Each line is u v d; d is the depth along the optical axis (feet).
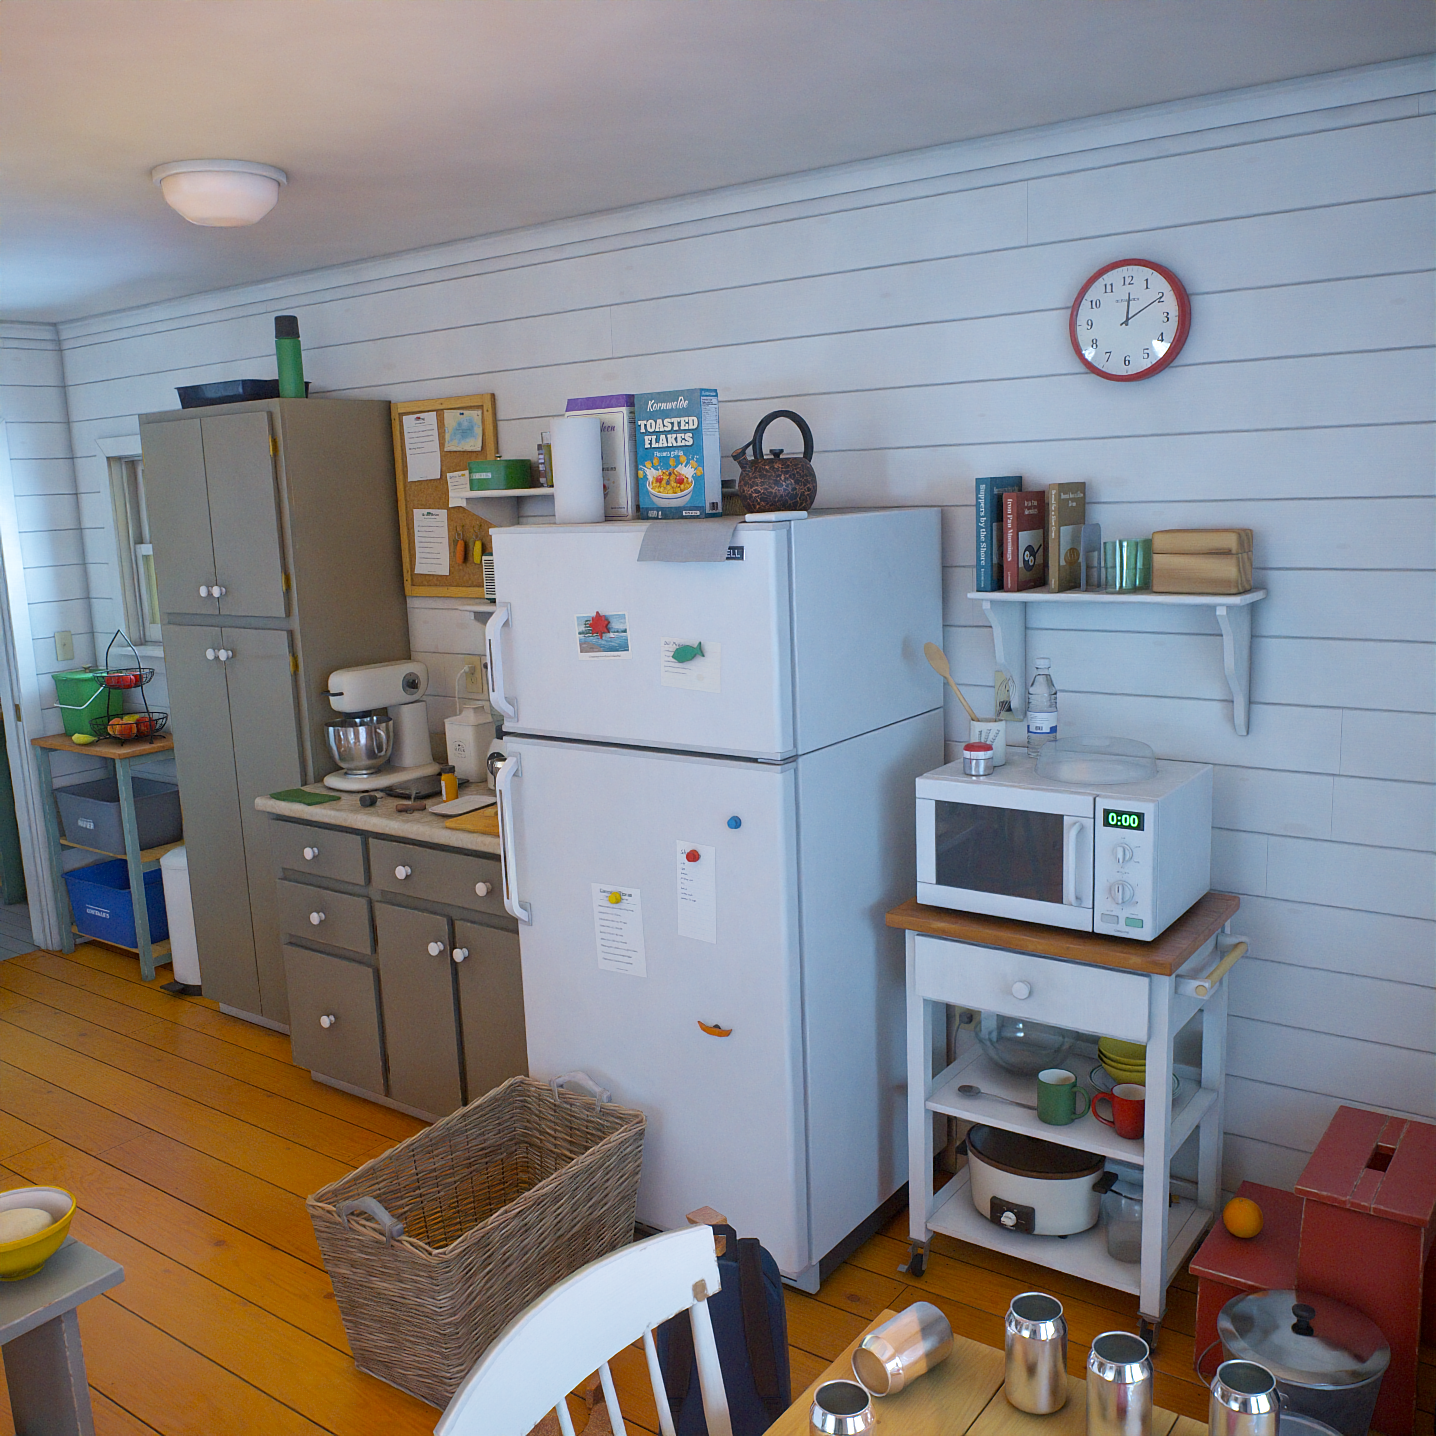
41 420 17.269
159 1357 9.249
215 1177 11.720
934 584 10.273
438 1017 11.857
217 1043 14.634
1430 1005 8.904
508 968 11.206
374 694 13.042
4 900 20.074
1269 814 9.327
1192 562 8.856
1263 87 8.517
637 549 9.123
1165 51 7.766
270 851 13.963
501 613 9.886
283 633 13.221
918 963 9.352
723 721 8.934
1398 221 8.257
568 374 12.399
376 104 8.208
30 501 17.234
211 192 9.445
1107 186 9.264
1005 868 8.974
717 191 11.051
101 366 16.898
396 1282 8.434
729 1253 7.770
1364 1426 7.452
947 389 10.221
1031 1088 9.717
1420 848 8.783
